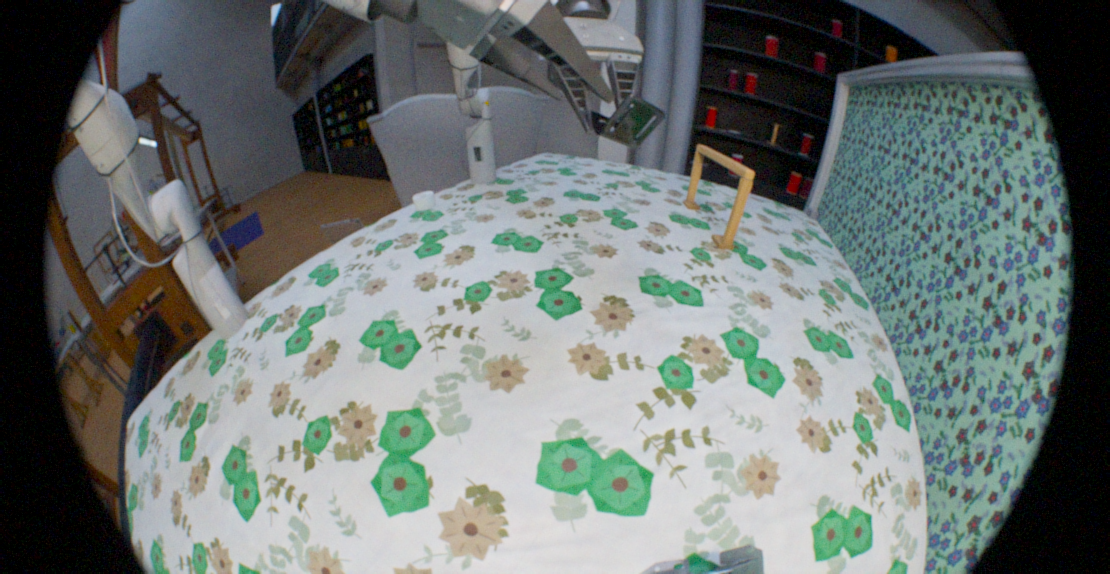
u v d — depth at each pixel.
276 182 5.538
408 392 0.270
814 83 1.045
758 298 0.405
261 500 0.104
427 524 0.154
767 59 1.004
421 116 1.538
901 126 0.237
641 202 0.750
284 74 3.543
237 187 4.288
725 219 0.680
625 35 0.224
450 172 1.973
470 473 0.203
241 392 0.202
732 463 0.197
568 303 0.404
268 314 0.343
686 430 0.237
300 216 2.749
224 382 0.201
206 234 2.812
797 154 1.188
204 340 0.245
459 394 0.275
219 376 0.204
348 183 3.876
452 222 0.637
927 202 0.190
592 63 0.143
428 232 0.596
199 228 0.205
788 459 0.182
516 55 0.197
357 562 0.101
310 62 3.208
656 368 0.306
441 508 0.170
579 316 0.382
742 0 0.973
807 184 1.295
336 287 0.422
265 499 0.108
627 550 0.143
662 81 1.432
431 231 0.600
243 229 2.637
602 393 0.281
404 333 0.345
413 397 0.266
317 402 0.234
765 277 0.456
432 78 3.097
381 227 0.629
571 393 0.282
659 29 1.219
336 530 0.120
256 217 3.031
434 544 0.139
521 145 2.061
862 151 0.433
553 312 0.388
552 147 3.574
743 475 0.183
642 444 0.229
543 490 0.194
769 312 0.375
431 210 0.706
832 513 0.108
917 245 0.224
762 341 0.327
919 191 0.212
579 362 0.317
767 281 0.445
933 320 0.157
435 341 0.337
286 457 0.162
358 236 0.593
